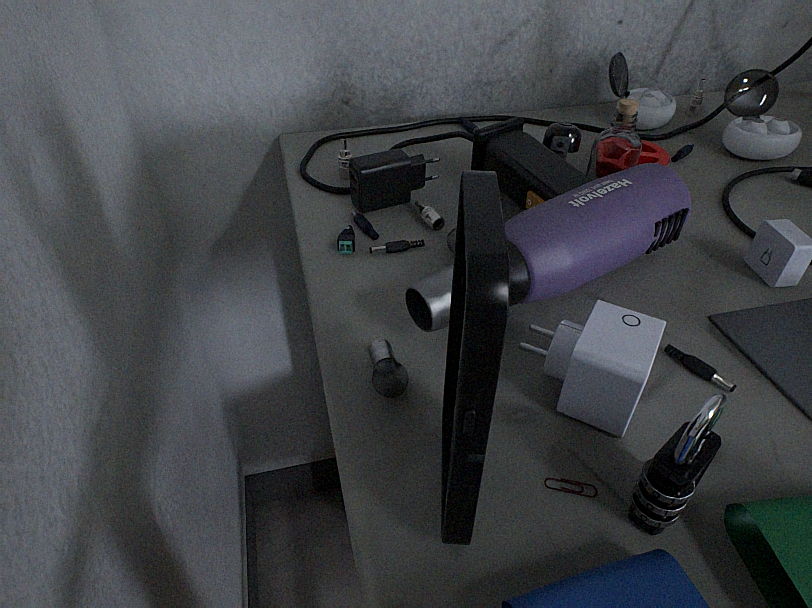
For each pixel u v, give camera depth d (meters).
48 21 0.412
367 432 0.335
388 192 0.517
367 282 0.445
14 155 0.322
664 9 0.685
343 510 1.119
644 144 0.586
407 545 0.283
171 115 0.626
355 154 0.619
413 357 0.383
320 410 0.996
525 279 0.381
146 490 0.464
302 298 0.829
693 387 0.364
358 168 0.494
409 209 0.531
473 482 0.235
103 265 0.442
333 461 1.095
